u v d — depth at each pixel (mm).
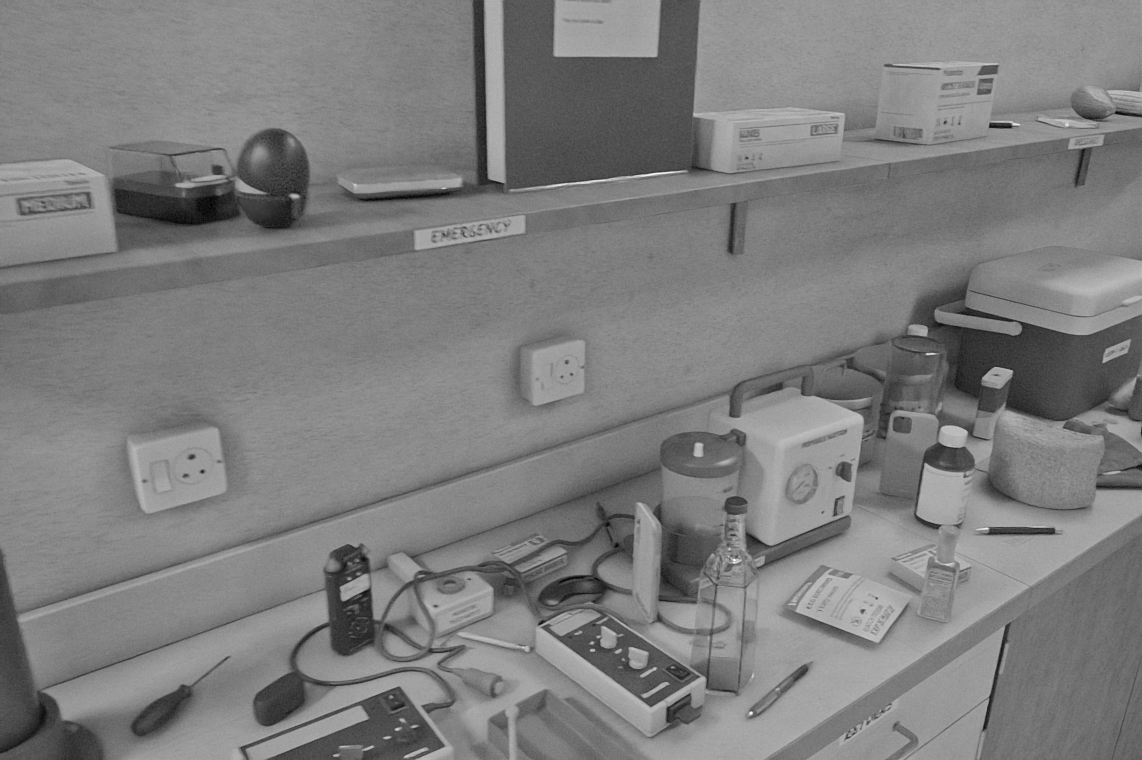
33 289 739
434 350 1328
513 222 996
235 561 1214
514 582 1300
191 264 807
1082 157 2313
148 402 1106
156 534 1160
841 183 1313
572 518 1504
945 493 1457
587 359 1512
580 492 1564
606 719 1079
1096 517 1528
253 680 1133
